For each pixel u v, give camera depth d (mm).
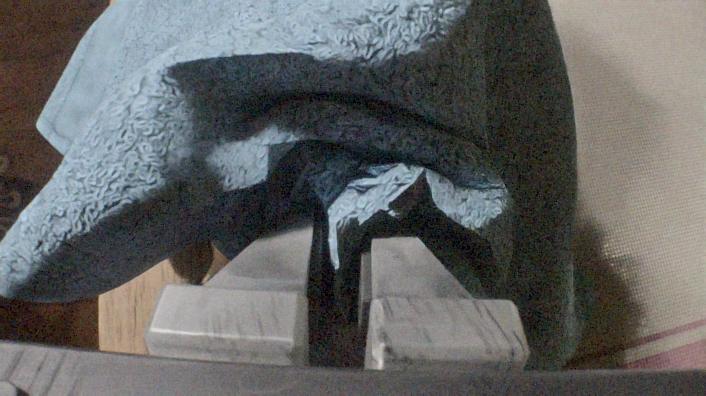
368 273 95
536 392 61
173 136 83
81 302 950
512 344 73
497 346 72
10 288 97
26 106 1035
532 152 133
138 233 91
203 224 122
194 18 151
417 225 112
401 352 71
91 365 59
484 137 108
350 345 119
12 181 945
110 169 81
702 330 201
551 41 121
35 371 57
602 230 207
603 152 217
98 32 187
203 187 87
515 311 79
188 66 83
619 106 224
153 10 168
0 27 1074
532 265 147
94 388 56
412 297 80
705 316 203
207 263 186
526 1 112
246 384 59
